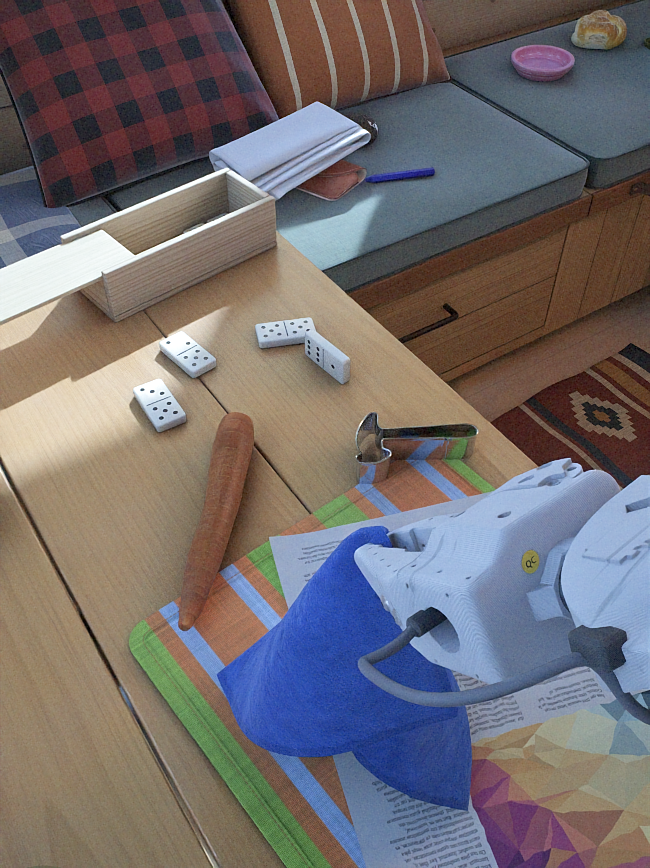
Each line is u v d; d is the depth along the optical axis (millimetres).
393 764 394
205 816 436
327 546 548
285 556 539
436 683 361
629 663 192
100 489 586
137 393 641
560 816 433
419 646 257
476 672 235
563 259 1624
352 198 1380
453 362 1630
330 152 1354
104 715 473
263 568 537
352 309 725
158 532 561
